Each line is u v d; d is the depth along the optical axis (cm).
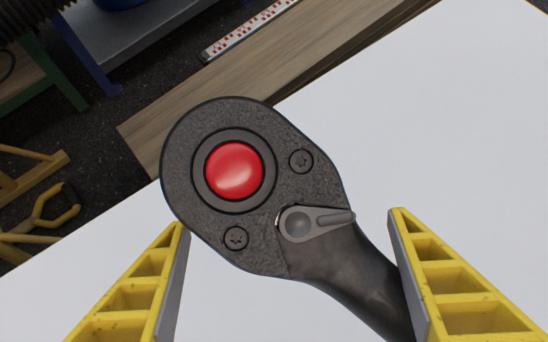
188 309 41.3
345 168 45.0
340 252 13.9
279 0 159.6
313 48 134.9
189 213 13.1
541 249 38.2
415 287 12.5
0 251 111.9
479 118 44.9
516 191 40.9
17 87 145.7
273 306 40.0
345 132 46.9
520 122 43.9
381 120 46.8
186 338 40.1
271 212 13.3
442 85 47.5
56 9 85.3
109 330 12.7
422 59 49.5
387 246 40.7
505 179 41.6
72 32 141.7
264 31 141.7
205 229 13.1
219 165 13.0
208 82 136.1
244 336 39.3
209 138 13.1
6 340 43.1
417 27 51.6
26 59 151.2
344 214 13.4
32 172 153.1
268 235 13.3
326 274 14.0
